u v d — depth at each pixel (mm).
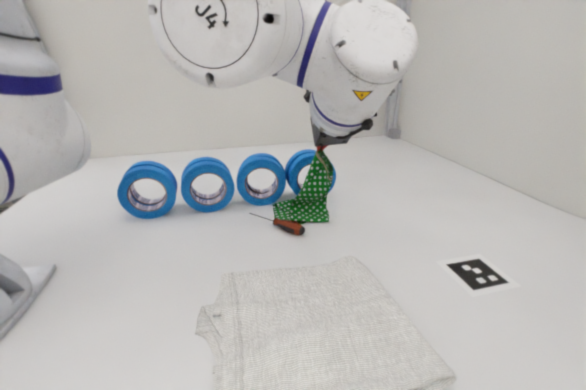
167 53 233
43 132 497
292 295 477
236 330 424
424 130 1198
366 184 902
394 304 452
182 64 233
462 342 410
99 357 397
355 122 435
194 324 447
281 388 346
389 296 465
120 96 1103
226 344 409
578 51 693
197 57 229
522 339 412
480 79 921
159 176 699
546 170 763
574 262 560
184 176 707
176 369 382
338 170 1012
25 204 810
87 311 469
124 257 595
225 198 754
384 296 463
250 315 442
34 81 467
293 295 477
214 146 1252
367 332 408
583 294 491
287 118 1279
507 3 818
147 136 1178
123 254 604
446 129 1086
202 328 436
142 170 684
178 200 821
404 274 539
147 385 363
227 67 229
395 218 718
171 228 691
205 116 1199
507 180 874
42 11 965
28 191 511
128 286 521
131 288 517
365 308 451
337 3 1154
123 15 1010
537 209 745
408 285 514
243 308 449
